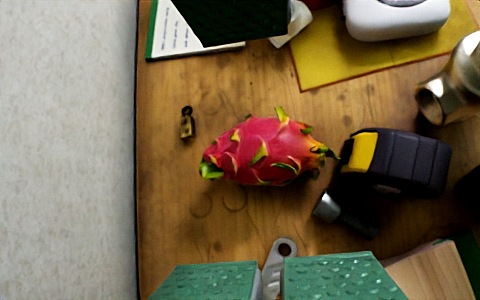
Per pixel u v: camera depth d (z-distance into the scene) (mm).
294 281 69
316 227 305
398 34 289
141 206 365
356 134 272
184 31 377
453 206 272
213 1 62
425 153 212
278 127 262
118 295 327
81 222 290
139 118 385
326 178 310
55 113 272
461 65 198
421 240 276
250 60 354
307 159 270
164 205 357
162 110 377
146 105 385
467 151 275
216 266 84
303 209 311
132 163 388
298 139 265
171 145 366
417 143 215
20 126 233
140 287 350
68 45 294
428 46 298
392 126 299
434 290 242
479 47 183
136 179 375
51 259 248
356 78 316
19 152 230
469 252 247
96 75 335
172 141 366
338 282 64
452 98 218
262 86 344
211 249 332
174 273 81
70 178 283
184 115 360
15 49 231
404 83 301
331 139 314
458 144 279
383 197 292
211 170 281
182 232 345
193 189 349
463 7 293
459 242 250
